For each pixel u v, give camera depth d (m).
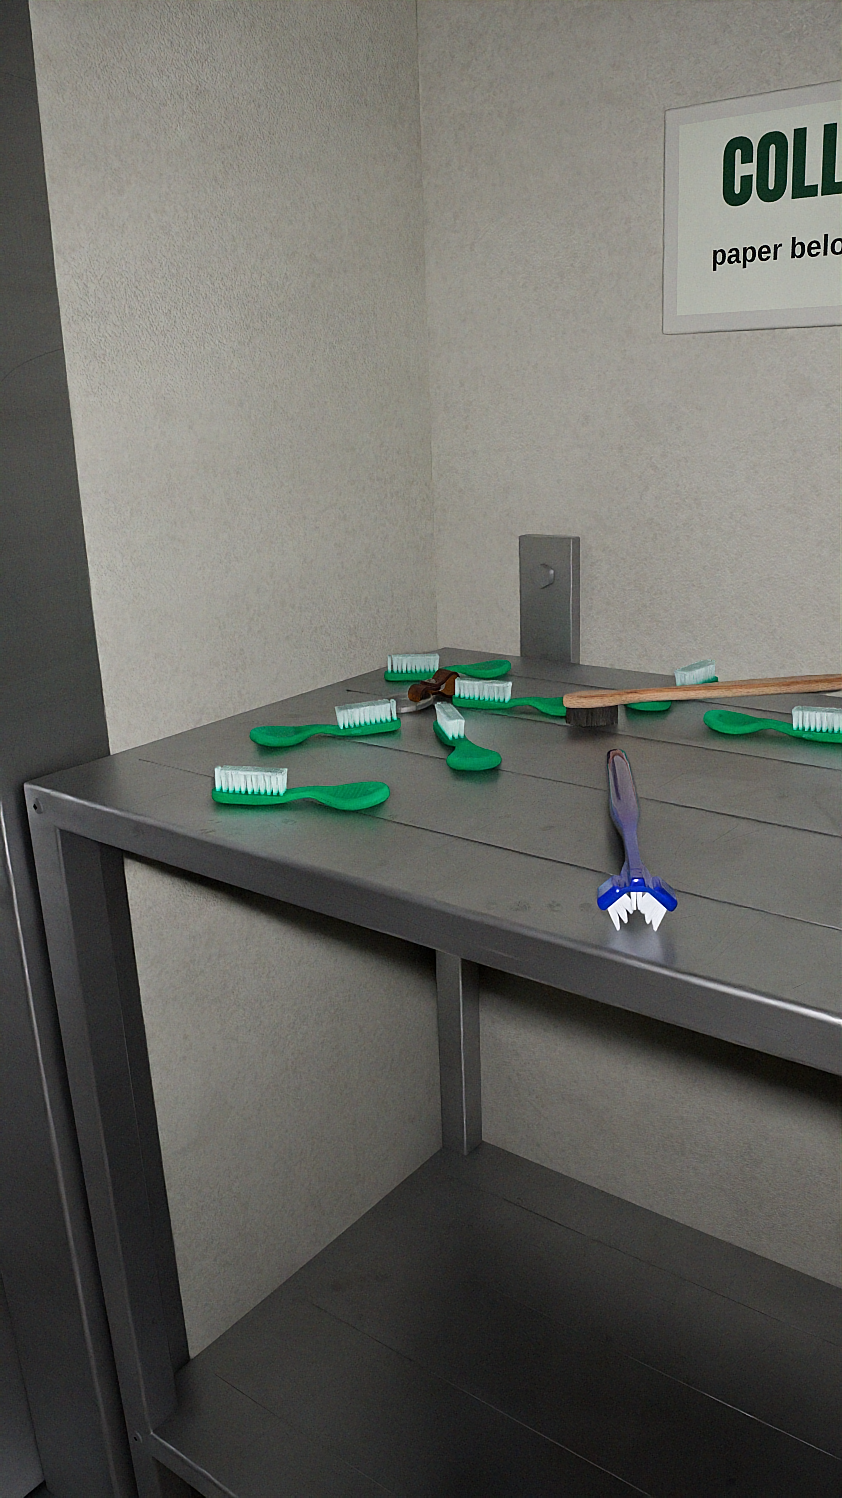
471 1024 0.871
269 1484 0.621
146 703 0.625
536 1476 0.620
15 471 0.527
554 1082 0.870
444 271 0.746
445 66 0.706
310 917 0.763
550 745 0.576
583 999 0.832
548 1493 0.610
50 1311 0.663
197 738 0.611
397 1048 0.868
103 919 0.573
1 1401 0.709
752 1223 0.791
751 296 0.618
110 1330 0.648
